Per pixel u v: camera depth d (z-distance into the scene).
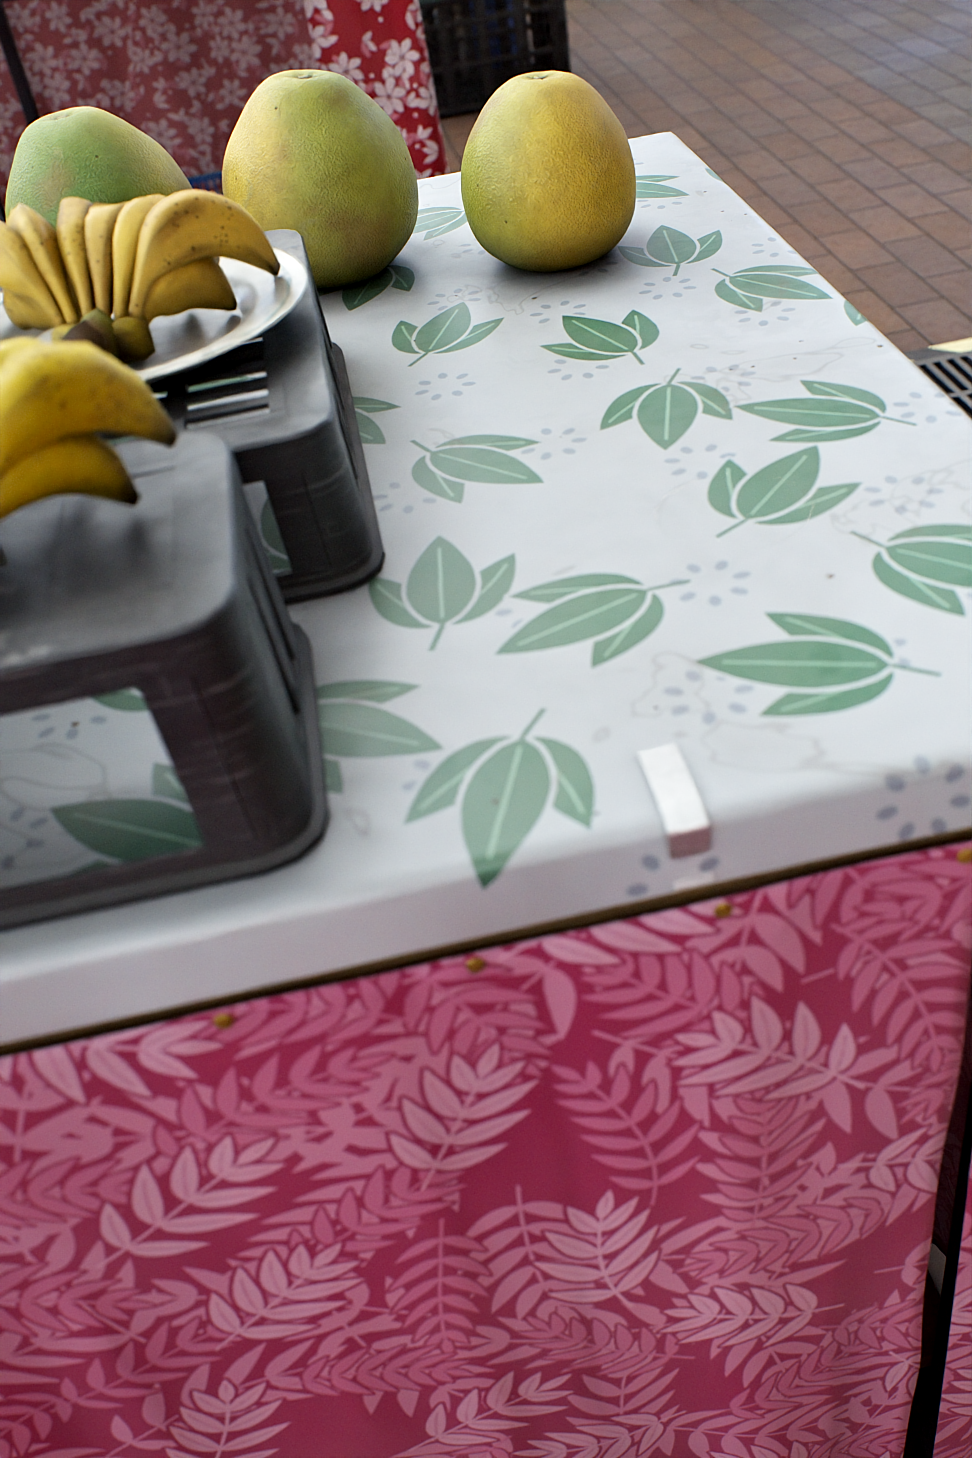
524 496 0.819
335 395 0.810
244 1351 0.776
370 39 2.970
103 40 3.730
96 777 0.661
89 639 0.526
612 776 0.611
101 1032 0.607
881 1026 0.688
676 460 0.828
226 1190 0.680
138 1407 0.792
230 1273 0.726
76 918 0.587
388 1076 0.648
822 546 0.733
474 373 0.964
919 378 0.868
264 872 0.590
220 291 0.823
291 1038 0.620
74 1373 0.758
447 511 0.817
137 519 0.599
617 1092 0.687
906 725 0.611
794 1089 0.714
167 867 0.587
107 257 0.785
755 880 0.619
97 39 3.729
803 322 0.957
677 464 0.824
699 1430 0.943
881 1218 0.805
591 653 0.686
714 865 0.596
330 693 0.689
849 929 0.639
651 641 0.687
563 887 0.589
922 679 0.635
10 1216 0.664
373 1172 0.693
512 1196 0.727
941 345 2.874
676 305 1.009
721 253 1.077
